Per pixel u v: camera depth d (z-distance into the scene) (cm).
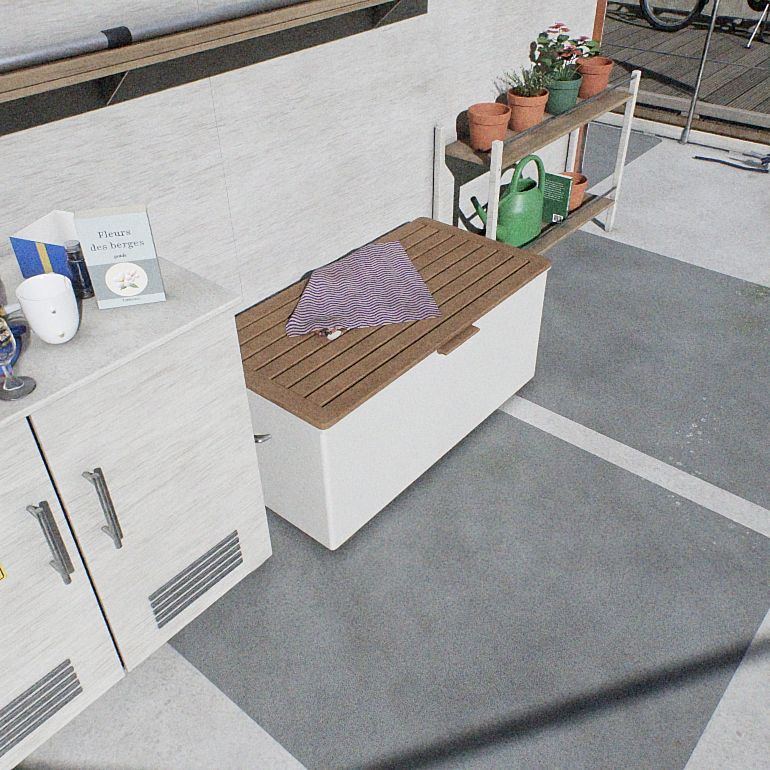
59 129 147.4
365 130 213.9
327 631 166.4
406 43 213.3
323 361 174.4
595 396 230.2
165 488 140.8
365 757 144.6
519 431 217.9
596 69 271.6
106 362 119.4
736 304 270.4
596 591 173.9
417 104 227.1
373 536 187.5
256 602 172.6
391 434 180.8
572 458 208.8
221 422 145.6
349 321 187.3
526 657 160.8
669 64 507.6
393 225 240.9
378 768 143.0
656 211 331.5
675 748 145.5
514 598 172.6
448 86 235.3
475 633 165.5
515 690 155.0
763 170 361.4
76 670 141.4
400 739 147.3
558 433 217.1
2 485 114.1
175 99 164.1
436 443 201.0
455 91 239.0
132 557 141.2
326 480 167.5
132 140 160.0
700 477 202.5
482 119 232.2
